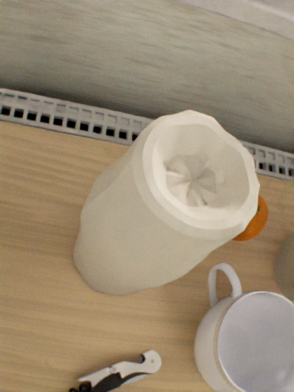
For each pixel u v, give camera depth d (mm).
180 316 405
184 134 258
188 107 546
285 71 468
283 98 513
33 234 391
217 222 235
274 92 504
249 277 440
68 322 372
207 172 266
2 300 361
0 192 394
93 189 301
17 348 351
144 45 449
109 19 417
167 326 397
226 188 261
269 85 493
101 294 390
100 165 434
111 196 267
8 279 370
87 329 375
